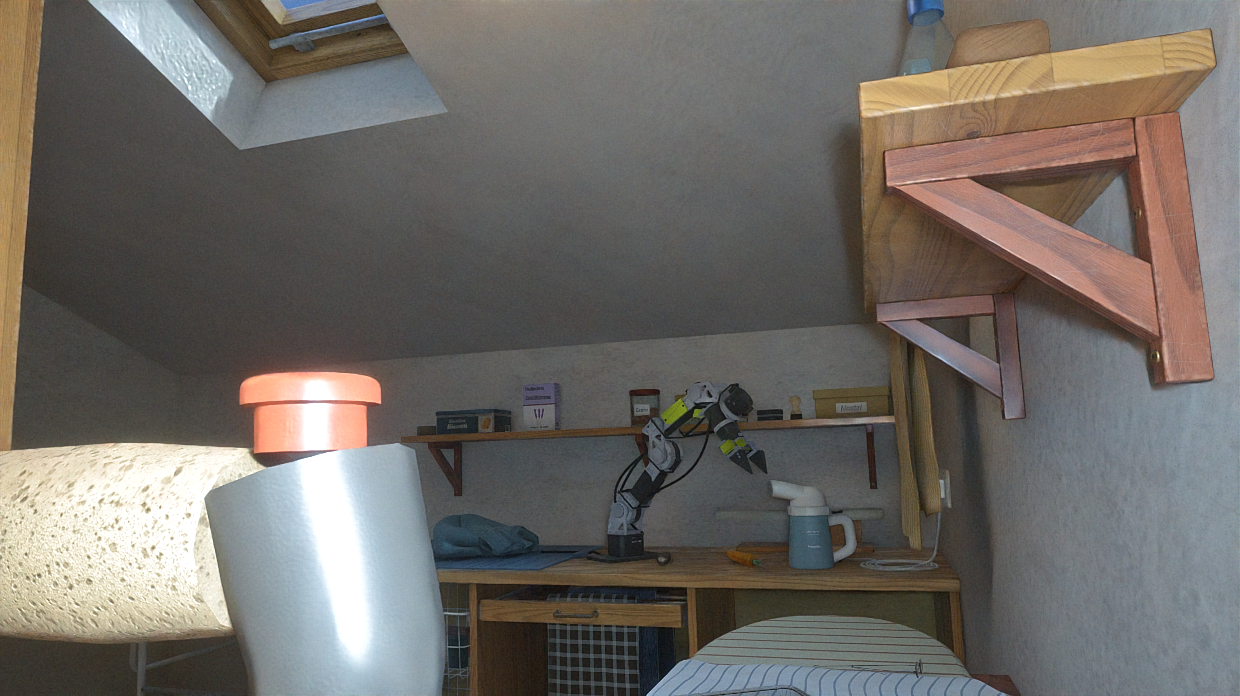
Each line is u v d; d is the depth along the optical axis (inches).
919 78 15.80
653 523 96.22
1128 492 21.15
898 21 55.11
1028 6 28.19
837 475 90.42
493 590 81.94
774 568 74.01
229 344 110.01
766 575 69.90
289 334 105.78
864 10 54.55
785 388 93.34
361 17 72.10
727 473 94.23
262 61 74.35
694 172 70.81
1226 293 14.68
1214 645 16.27
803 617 53.52
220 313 102.00
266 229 84.15
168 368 119.16
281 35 74.67
